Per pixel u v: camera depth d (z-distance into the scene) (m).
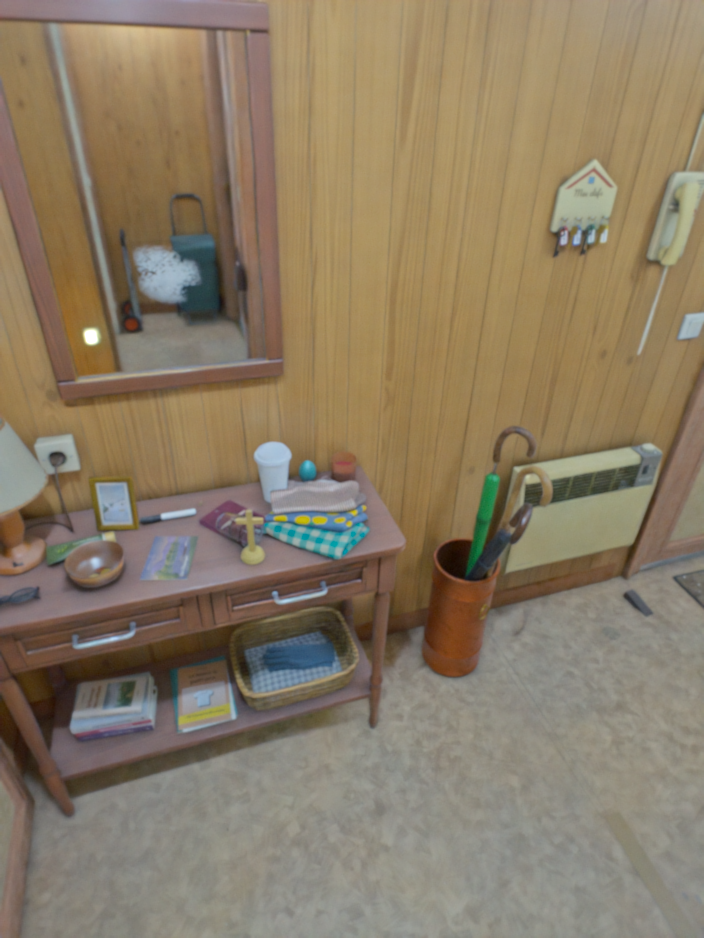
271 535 1.462
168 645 1.901
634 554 2.420
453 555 2.008
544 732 1.907
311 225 1.329
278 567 1.368
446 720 1.934
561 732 1.908
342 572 1.451
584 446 2.005
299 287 1.398
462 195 1.400
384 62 1.200
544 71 1.306
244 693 1.671
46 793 1.711
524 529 1.465
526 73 1.297
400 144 1.295
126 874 1.544
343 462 1.661
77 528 1.466
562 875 1.567
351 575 1.480
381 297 1.477
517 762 1.822
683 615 2.339
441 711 1.961
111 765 1.592
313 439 1.645
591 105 1.380
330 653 1.841
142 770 1.773
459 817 1.683
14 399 1.333
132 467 1.517
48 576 1.327
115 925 1.452
